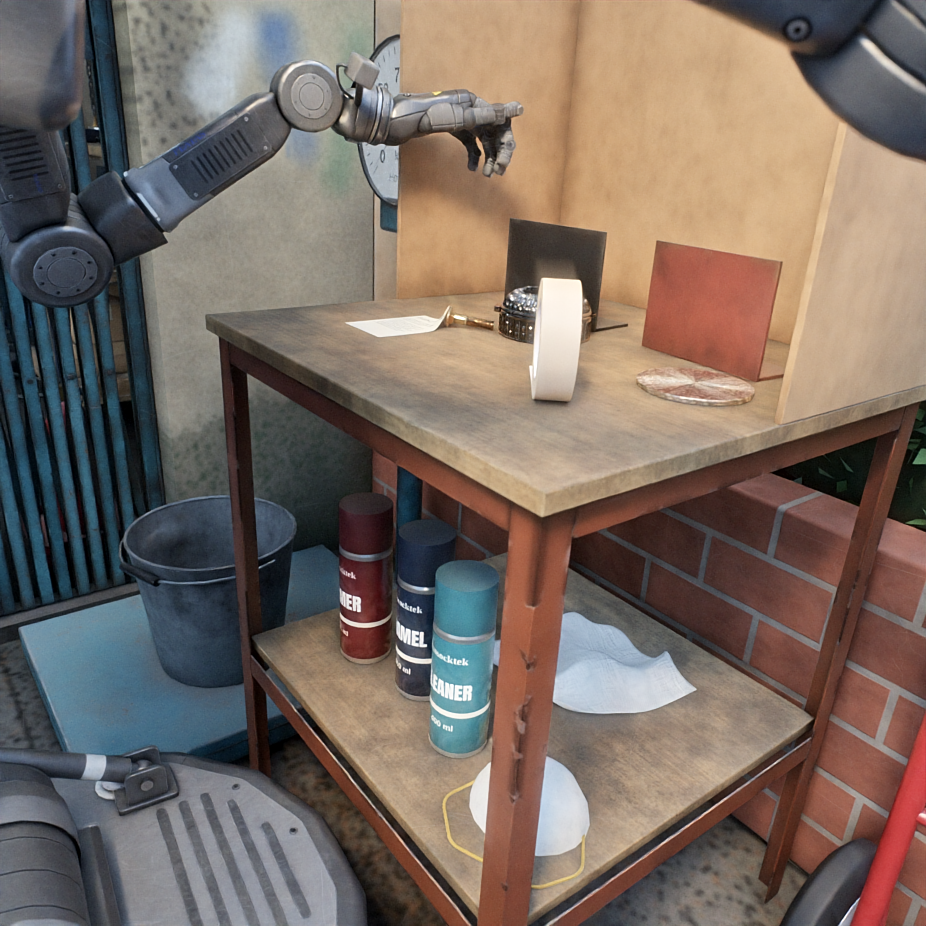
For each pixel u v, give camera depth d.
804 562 0.997
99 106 1.365
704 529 1.112
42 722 1.286
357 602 0.956
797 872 1.093
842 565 0.956
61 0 0.323
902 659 0.920
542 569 0.514
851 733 0.992
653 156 0.986
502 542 1.500
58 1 0.323
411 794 0.801
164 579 1.171
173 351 1.477
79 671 1.298
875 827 0.992
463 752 0.845
